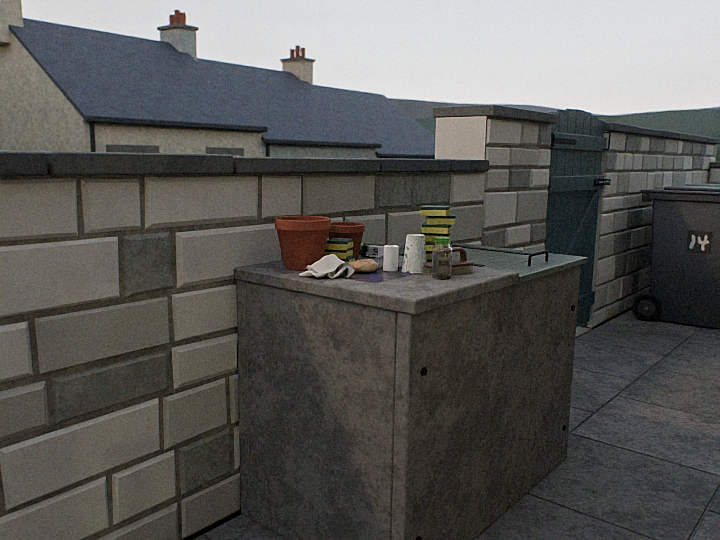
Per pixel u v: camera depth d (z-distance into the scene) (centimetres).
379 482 171.9
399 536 169.7
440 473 179.3
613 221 465.1
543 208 369.1
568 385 247.7
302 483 191.3
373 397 169.7
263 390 197.5
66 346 160.8
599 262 450.9
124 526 181.3
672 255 465.9
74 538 168.8
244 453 207.2
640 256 524.1
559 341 235.3
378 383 168.0
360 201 242.3
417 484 170.6
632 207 496.8
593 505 221.7
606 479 240.0
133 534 182.5
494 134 314.9
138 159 167.7
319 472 186.1
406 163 258.9
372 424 171.0
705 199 445.9
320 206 225.8
